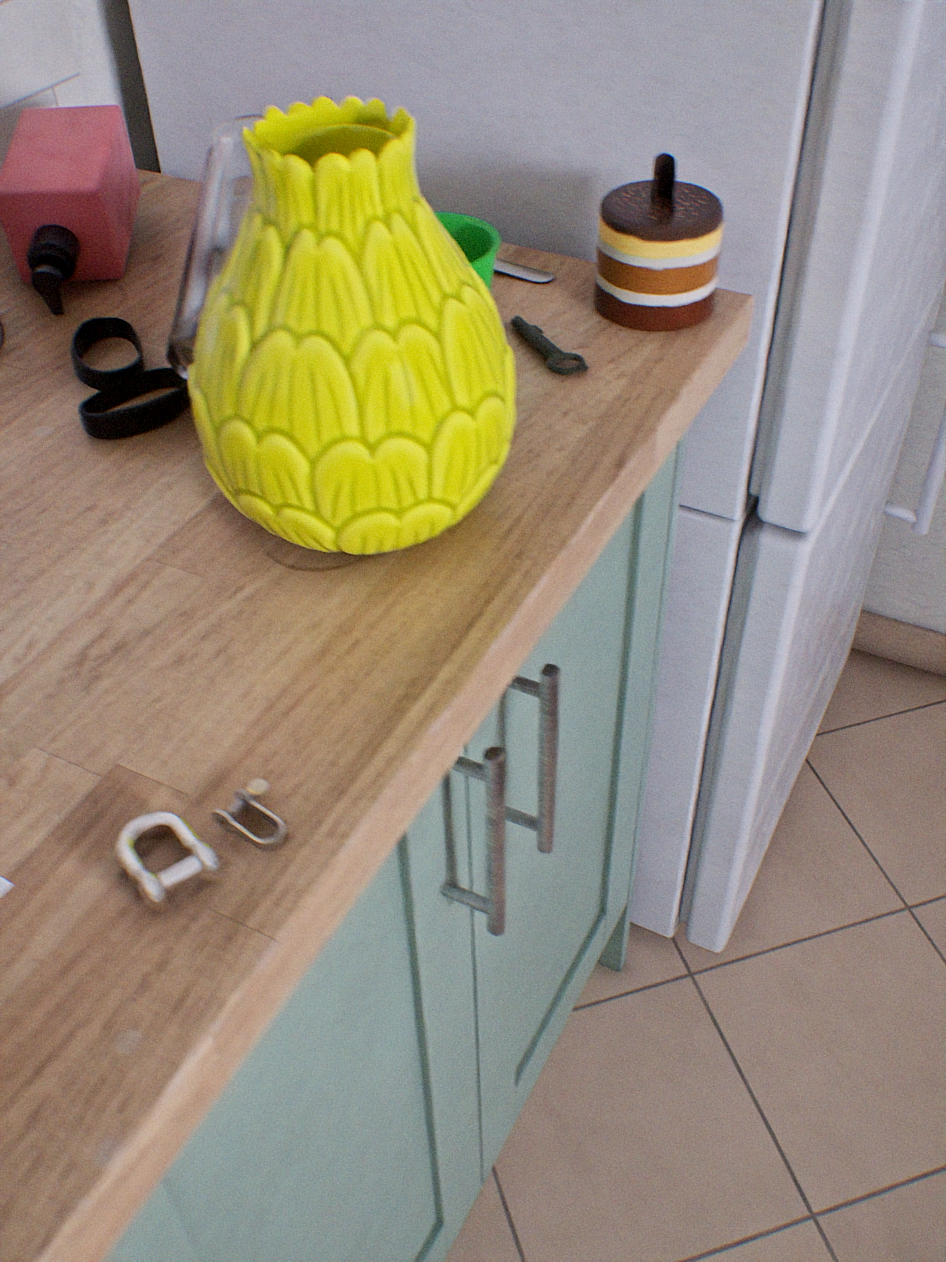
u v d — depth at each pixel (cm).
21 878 50.5
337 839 51.8
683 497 106.1
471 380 58.7
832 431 95.9
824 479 99.3
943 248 129.3
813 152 83.8
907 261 105.0
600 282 84.4
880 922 153.9
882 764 173.6
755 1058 140.6
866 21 76.1
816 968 149.2
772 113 82.3
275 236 55.2
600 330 84.2
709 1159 131.9
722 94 83.1
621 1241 125.7
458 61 90.7
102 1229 42.0
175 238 96.8
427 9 89.3
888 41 76.2
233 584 64.5
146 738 56.3
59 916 49.1
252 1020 47.9
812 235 86.4
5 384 80.5
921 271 117.0
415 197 57.1
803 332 91.2
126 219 93.2
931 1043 141.4
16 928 48.7
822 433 95.8
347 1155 78.7
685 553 109.8
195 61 101.8
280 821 51.6
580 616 89.3
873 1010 144.8
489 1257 124.8
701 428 100.8
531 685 72.0
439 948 80.3
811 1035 142.6
